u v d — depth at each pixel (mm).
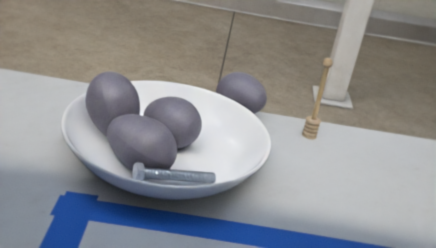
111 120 595
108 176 523
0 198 535
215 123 691
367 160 709
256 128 652
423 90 2945
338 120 2474
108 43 2851
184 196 532
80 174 587
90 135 626
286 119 776
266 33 3388
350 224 584
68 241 496
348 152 720
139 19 3250
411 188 666
